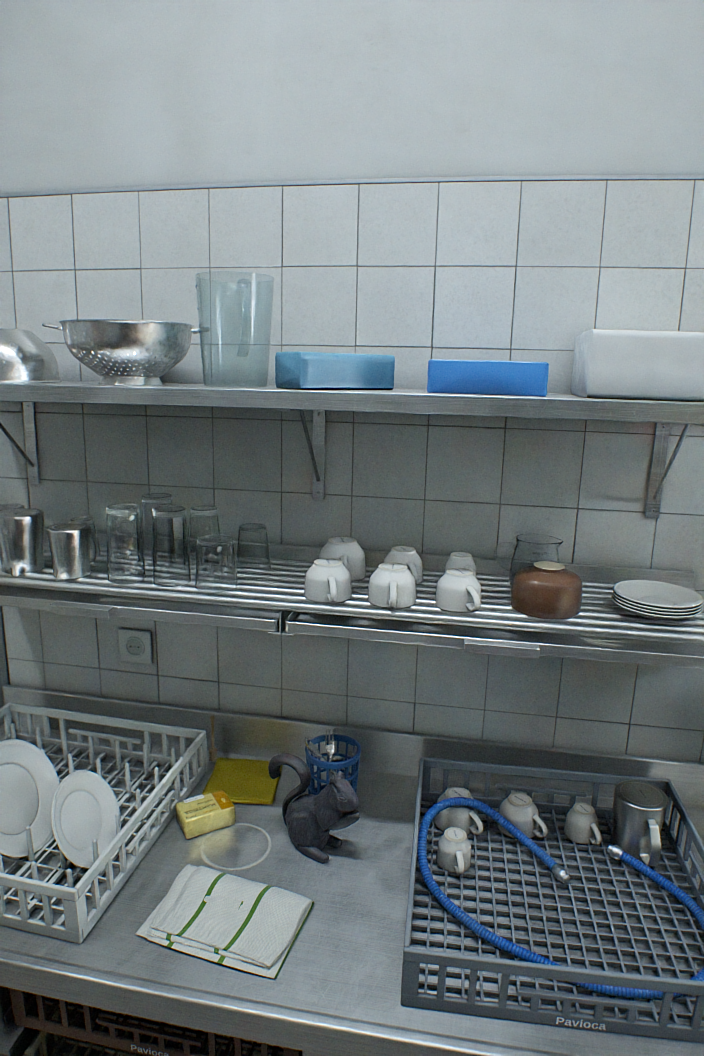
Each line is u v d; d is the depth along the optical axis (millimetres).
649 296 1224
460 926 1088
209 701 1575
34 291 1435
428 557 1390
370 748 1508
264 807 1383
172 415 1440
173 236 1357
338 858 1240
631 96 1166
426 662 1457
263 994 957
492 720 1458
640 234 1204
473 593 1129
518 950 1010
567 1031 906
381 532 1412
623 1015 930
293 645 1505
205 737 1482
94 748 1548
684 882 1188
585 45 1161
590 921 1086
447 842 1198
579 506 1328
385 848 1270
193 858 1230
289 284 1336
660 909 1125
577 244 1227
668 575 1311
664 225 1194
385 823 1342
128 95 1320
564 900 1146
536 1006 910
